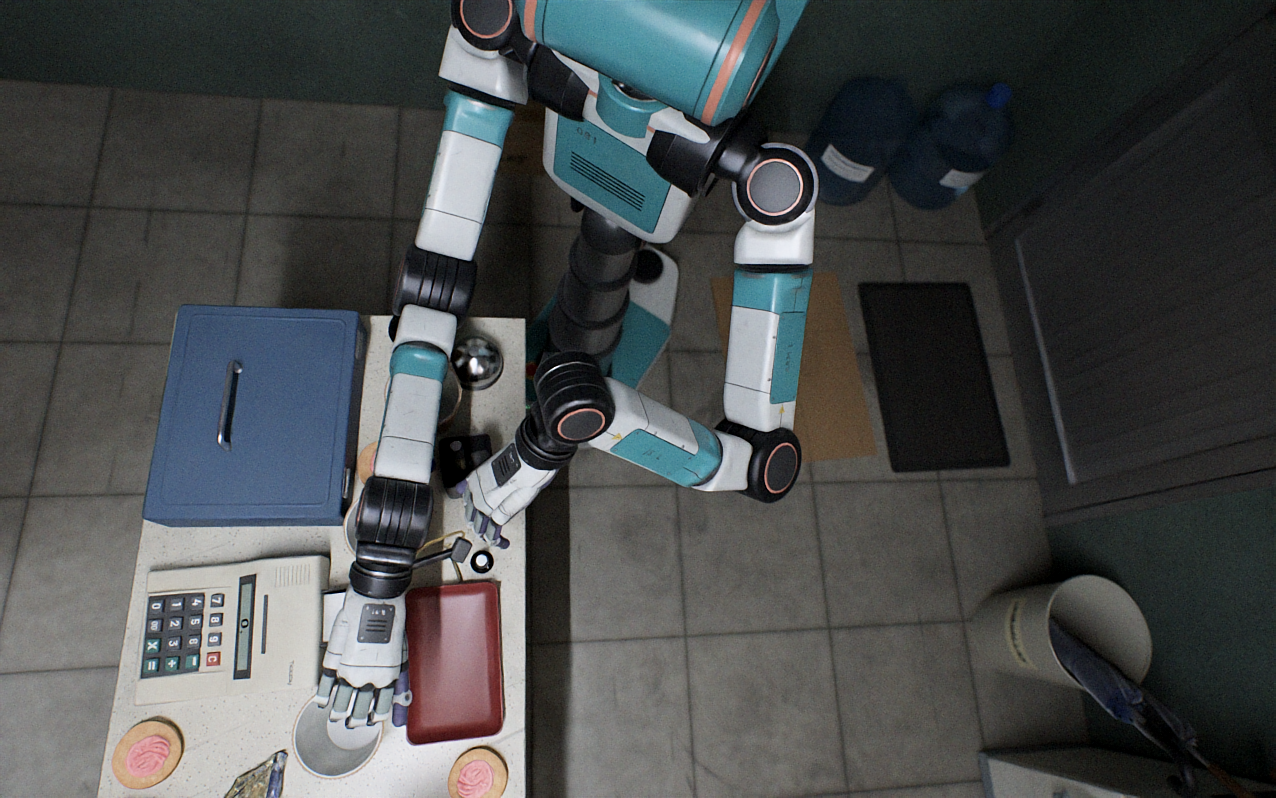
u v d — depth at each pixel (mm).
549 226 2312
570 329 1531
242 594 994
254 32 2047
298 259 2148
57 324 1985
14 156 2108
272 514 990
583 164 1018
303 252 2157
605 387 756
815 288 2393
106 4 1940
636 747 1890
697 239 2383
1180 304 1834
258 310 1072
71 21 1988
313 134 2280
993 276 2527
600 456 2111
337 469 1021
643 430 792
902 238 2515
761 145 870
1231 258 1704
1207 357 1762
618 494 2086
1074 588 1961
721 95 700
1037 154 2311
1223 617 1703
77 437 1906
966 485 2267
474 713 1024
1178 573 1816
